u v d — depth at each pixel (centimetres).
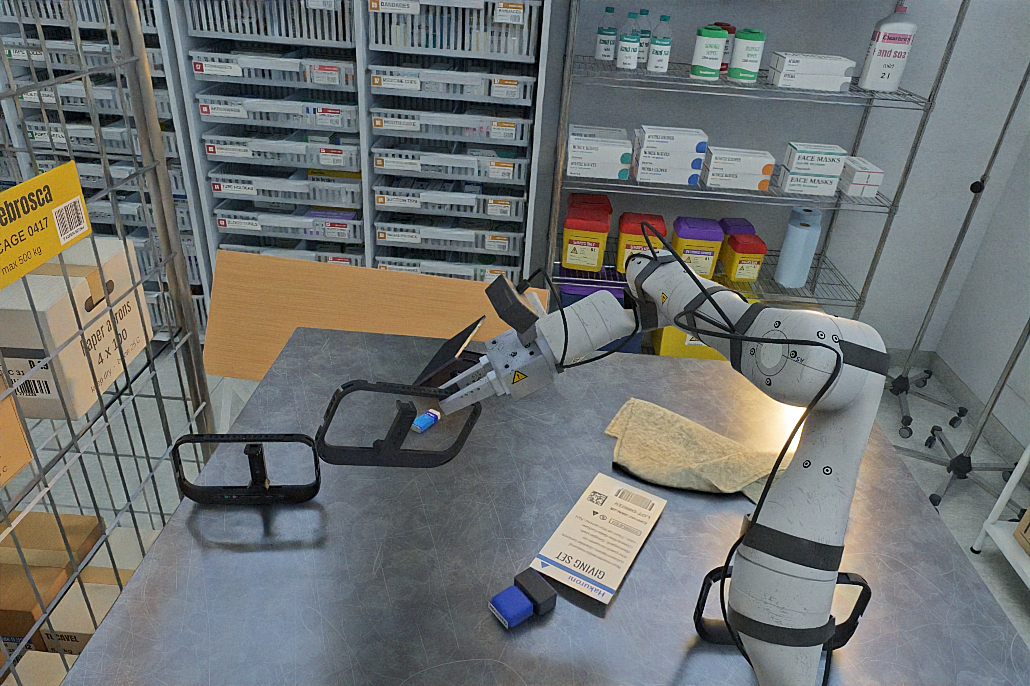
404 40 256.4
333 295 247.2
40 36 101.5
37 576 158.9
